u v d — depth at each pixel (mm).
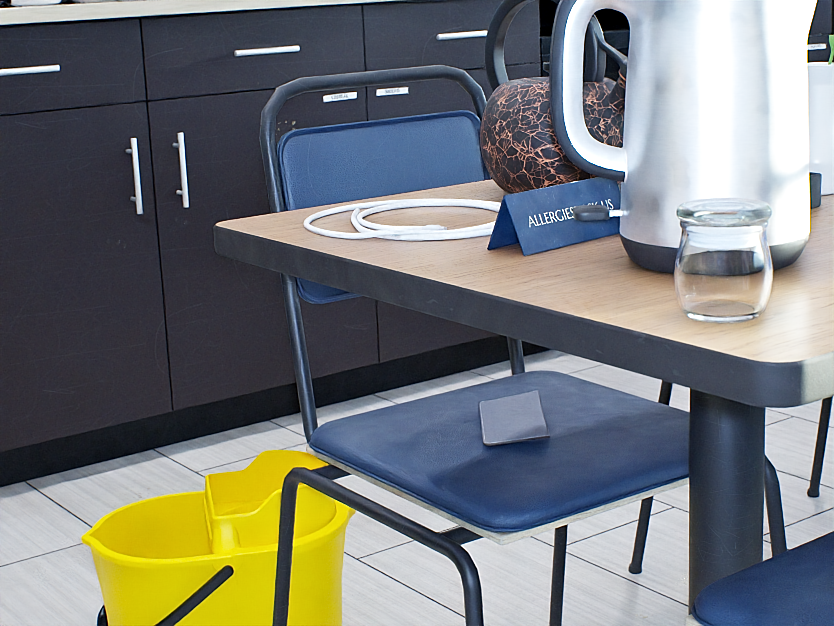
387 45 3209
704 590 1297
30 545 2635
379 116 3228
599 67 1547
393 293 1247
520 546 2541
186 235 2991
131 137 2881
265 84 3042
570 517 1540
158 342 2994
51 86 2765
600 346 1045
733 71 1124
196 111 2957
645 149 1170
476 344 3630
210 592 1897
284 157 1805
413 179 1907
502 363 3681
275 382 3182
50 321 2845
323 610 1995
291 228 1462
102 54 2816
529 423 1705
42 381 2856
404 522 1570
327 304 3230
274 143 1794
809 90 1511
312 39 3092
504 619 2265
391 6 3198
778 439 3034
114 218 2889
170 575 1905
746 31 1120
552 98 1191
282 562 1807
